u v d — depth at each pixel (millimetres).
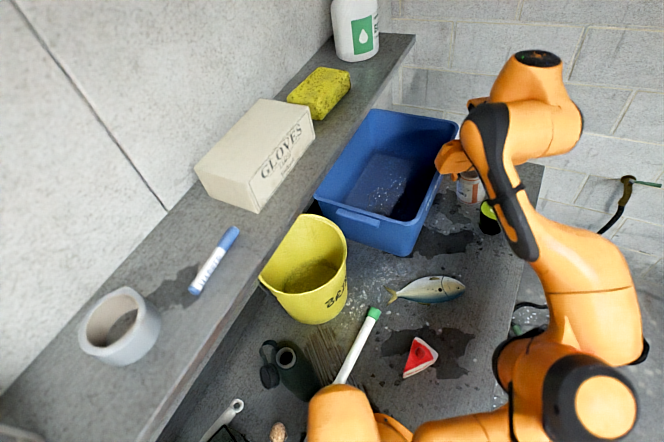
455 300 990
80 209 550
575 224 1714
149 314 518
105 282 618
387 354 932
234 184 614
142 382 491
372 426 528
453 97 1552
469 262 1054
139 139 607
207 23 664
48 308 547
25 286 510
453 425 507
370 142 1367
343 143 747
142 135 610
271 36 830
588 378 428
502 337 905
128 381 496
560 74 564
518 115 548
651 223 1521
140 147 613
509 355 556
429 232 1147
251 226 638
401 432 806
